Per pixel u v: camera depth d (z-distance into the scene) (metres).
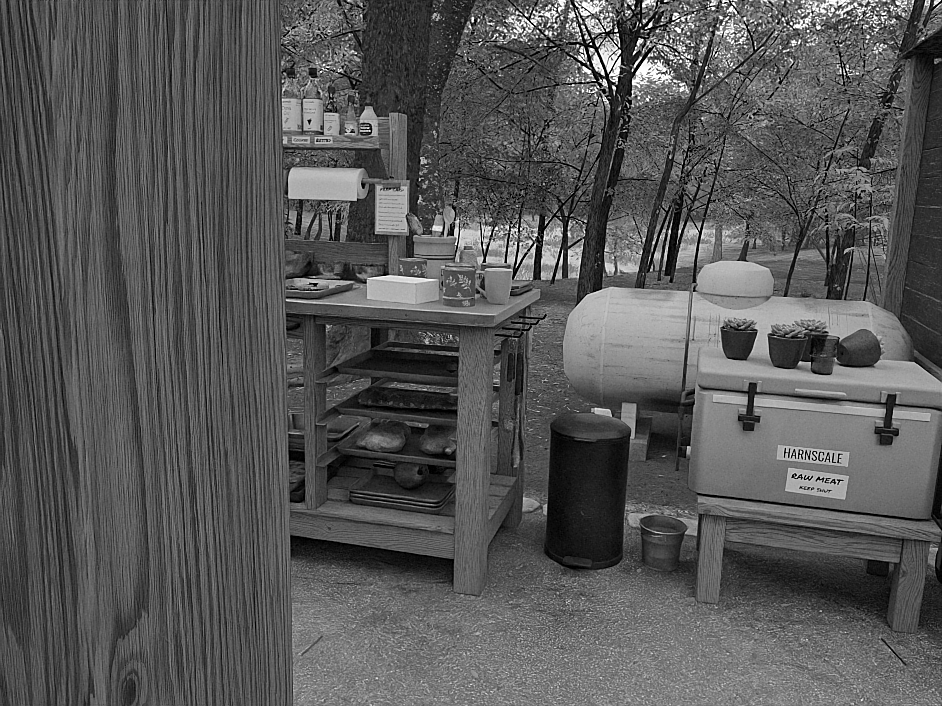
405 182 2.943
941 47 3.873
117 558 0.277
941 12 11.332
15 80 0.235
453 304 2.452
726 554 2.905
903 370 2.515
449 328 2.424
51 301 0.246
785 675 2.175
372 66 5.276
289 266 3.010
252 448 0.358
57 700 0.276
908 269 4.224
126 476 0.278
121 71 0.260
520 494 3.084
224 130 0.318
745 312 3.727
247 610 0.365
